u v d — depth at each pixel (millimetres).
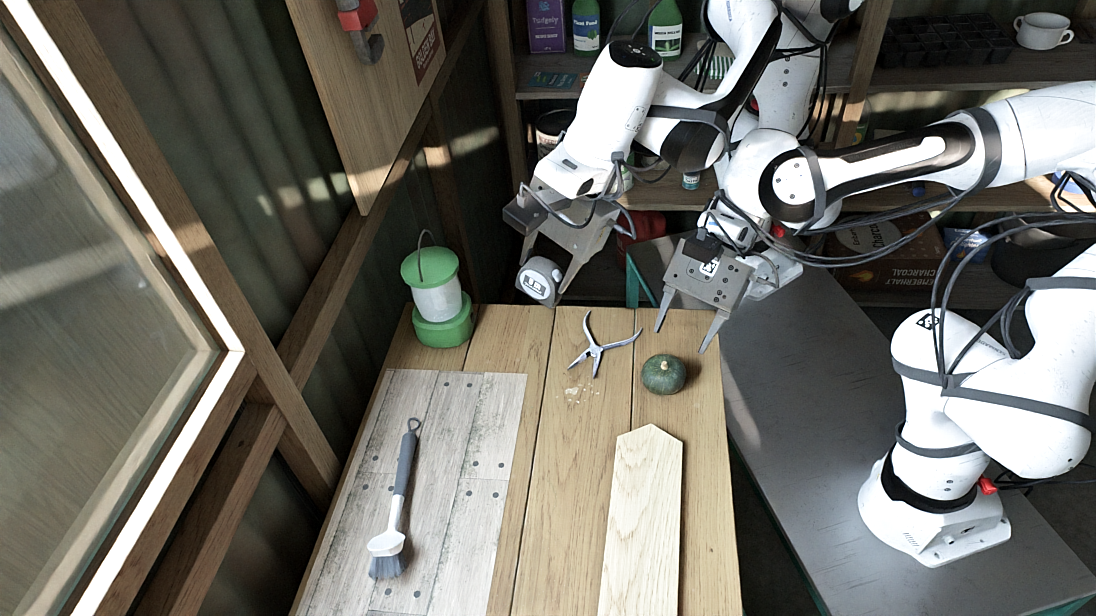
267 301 928
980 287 2250
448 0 1731
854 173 866
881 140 860
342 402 1194
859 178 862
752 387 1304
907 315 2340
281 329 968
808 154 882
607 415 1076
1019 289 2230
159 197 647
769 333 1399
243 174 867
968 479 925
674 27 1829
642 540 911
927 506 976
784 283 1493
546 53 1993
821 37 1125
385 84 1167
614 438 1044
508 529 950
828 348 1358
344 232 1119
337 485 1024
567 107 2140
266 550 935
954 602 999
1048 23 1797
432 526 961
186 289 725
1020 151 836
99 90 575
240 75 853
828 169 874
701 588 872
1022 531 1066
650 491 962
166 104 721
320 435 987
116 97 593
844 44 1884
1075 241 2016
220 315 750
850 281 2246
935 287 823
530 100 2188
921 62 1775
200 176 782
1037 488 1857
